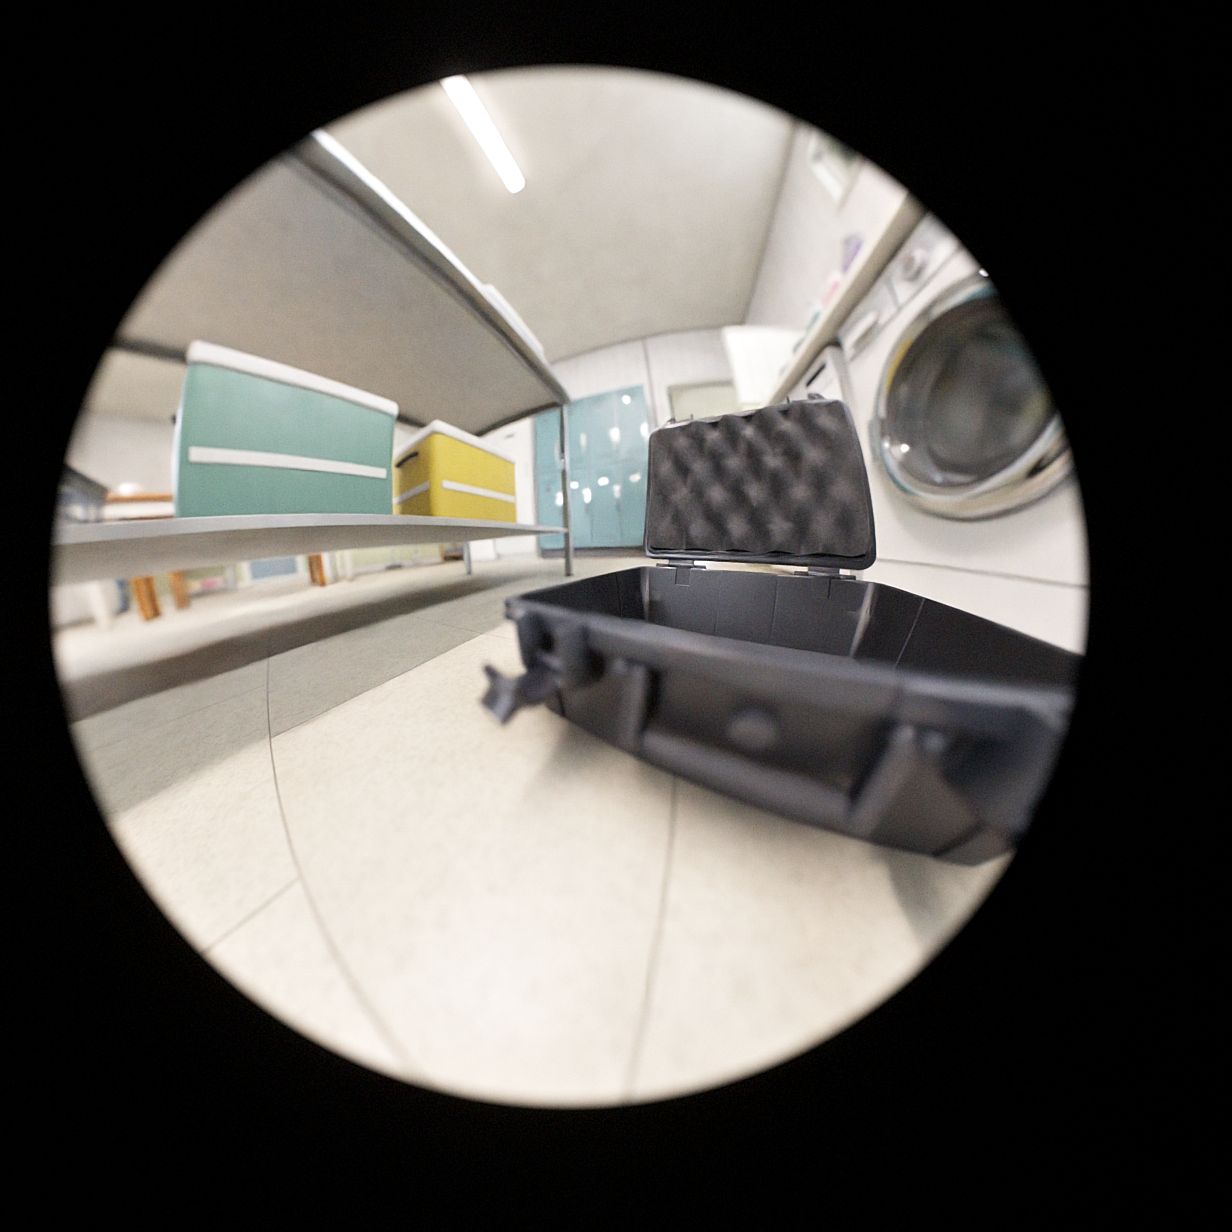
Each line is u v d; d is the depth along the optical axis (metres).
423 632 0.365
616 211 0.546
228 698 0.105
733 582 0.254
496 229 0.648
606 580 0.265
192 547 0.100
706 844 0.063
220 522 0.098
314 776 0.079
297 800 0.060
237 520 0.114
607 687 0.119
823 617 0.176
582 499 2.199
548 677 0.116
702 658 0.072
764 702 0.061
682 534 0.321
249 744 0.075
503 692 0.088
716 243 0.636
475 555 2.888
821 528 0.185
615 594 0.279
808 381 0.437
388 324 0.329
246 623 0.352
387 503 0.443
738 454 0.267
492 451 0.771
